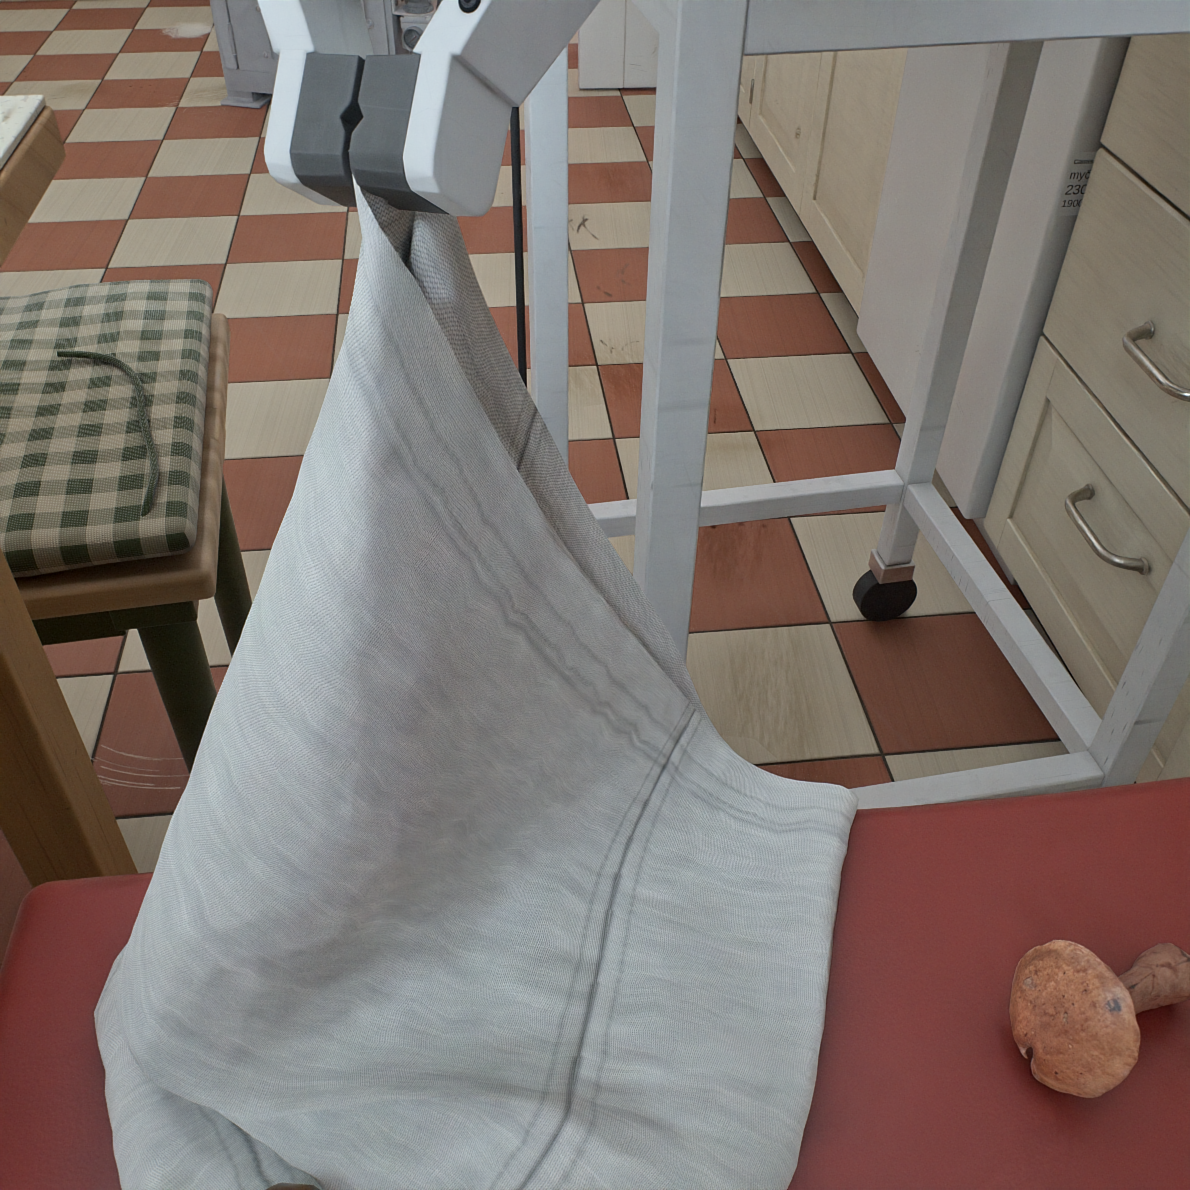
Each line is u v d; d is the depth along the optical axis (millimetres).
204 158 2389
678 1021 303
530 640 260
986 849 367
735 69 494
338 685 208
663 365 584
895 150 1462
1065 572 1154
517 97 172
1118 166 1013
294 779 219
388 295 177
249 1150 282
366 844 240
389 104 162
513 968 309
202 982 245
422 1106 276
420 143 160
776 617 1360
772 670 1294
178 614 742
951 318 1088
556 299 992
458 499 212
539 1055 292
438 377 194
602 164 2394
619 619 295
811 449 1623
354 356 180
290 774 219
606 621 289
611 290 1974
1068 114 1047
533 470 242
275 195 2253
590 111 2628
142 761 1183
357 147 164
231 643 1111
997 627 1066
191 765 851
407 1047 289
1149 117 961
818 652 1317
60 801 660
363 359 179
